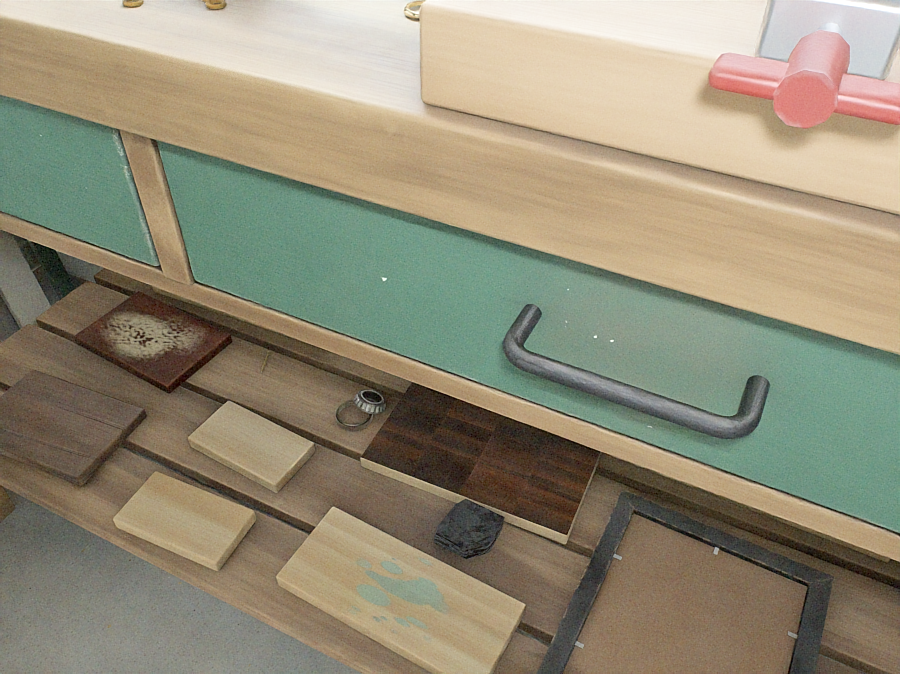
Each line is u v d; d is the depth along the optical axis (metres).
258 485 0.993
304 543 0.908
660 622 0.845
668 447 0.403
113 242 0.523
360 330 0.460
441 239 0.387
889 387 0.323
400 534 0.941
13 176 0.530
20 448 1.013
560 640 0.823
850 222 0.255
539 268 0.370
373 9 0.392
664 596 0.868
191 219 0.469
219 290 0.514
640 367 0.379
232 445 1.016
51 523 1.219
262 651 1.069
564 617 0.842
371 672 0.820
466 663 0.804
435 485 0.971
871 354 0.318
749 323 0.335
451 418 1.053
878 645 0.841
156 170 0.456
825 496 0.375
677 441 0.398
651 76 0.264
